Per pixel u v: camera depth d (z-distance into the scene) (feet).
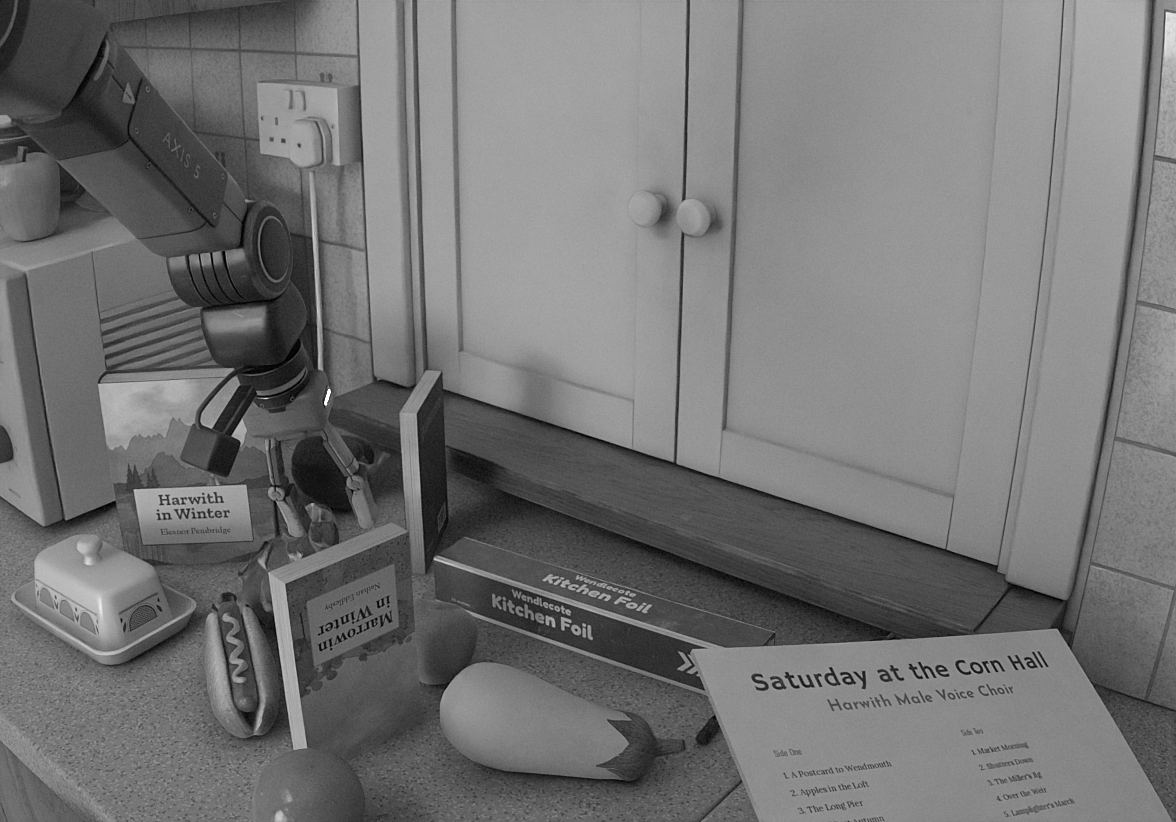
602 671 3.263
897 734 2.387
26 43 1.557
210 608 3.521
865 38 3.084
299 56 4.412
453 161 4.125
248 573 3.379
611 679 3.227
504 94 3.925
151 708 3.041
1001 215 2.971
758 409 3.668
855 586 3.203
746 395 3.681
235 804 2.705
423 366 4.507
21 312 3.609
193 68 4.861
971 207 3.044
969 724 2.466
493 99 3.961
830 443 3.540
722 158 3.452
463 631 3.109
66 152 1.816
